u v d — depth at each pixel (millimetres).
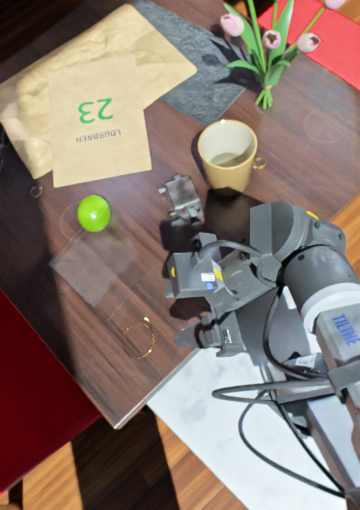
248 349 710
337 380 324
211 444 666
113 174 798
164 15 919
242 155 751
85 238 759
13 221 785
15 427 910
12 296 735
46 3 2032
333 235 426
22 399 928
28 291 735
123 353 683
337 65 1151
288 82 833
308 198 745
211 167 676
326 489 373
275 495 635
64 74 890
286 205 427
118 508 1273
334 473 417
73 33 932
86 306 716
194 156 796
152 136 820
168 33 901
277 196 752
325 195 744
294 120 802
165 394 698
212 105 827
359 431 301
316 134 788
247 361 704
